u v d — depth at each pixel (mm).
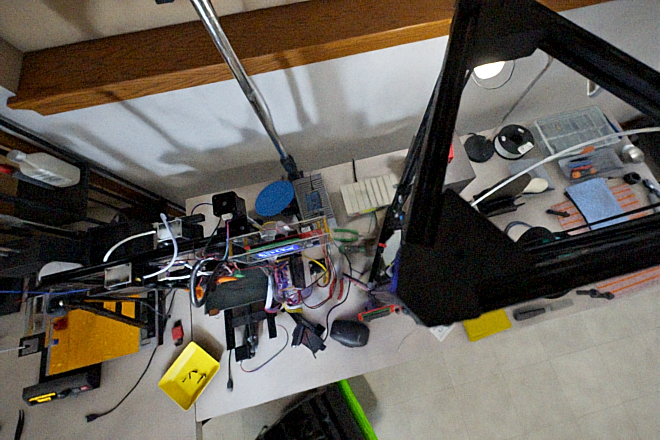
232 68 474
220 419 1377
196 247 459
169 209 1338
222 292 774
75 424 745
